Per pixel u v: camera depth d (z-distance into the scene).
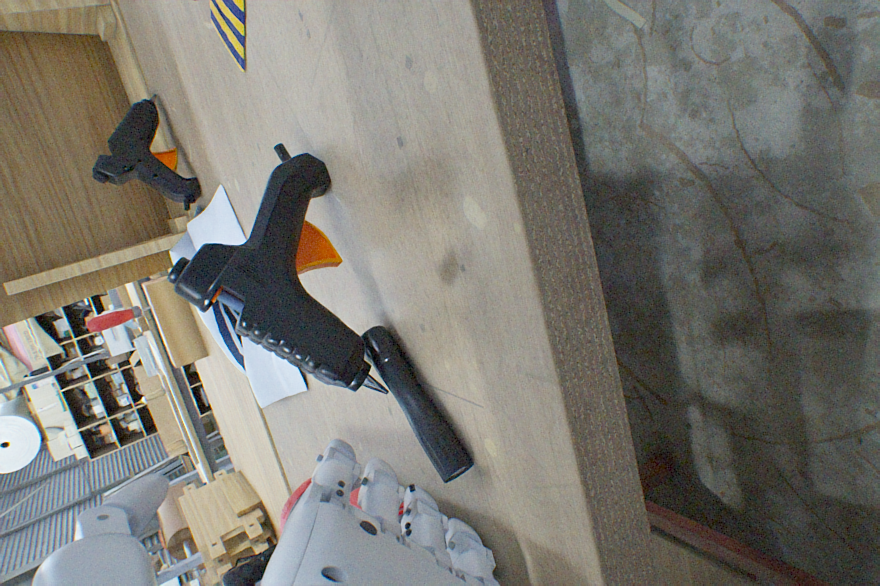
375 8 0.287
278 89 0.430
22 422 7.570
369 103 0.324
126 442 7.768
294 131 0.432
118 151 0.757
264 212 0.380
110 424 7.565
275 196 0.385
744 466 1.193
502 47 0.238
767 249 1.001
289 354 0.366
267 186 0.388
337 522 0.165
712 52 0.966
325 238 0.399
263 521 1.434
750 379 1.114
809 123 0.881
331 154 0.390
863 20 0.786
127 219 1.024
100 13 0.875
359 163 0.360
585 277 0.268
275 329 0.362
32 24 0.880
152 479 0.191
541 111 0.250
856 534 1.041
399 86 0.293
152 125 0.788
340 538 0.156
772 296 1.022
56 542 9.141
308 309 0.373
